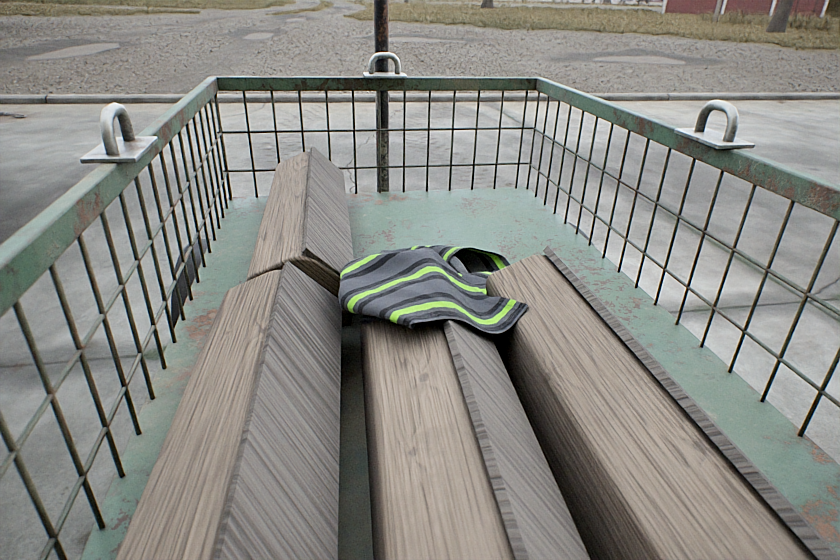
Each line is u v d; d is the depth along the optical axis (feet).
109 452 2.417
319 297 1.498
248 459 0.873
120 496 1.136
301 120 2.674
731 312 3.664
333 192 2.302
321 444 1.043
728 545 0.806
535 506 0.863
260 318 1.292
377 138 2.890
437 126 8.708
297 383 1.127
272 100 2.606
